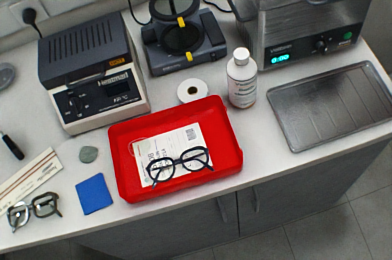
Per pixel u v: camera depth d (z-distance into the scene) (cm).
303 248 141.6
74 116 72.5
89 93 71.1
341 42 74.4
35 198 69.1
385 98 70.8
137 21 91.4
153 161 69.2
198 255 146.8
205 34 80.9
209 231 109.7
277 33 66.7
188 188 68.3
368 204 145.7
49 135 78.9
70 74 67.7
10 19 82.0
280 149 69.4
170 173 69.5
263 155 69.4
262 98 75.6
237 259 143.7
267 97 74.6
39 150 77.4
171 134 73.6
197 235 110.4
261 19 62.5
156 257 128.9
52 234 67.4
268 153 69.4
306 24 66.3
